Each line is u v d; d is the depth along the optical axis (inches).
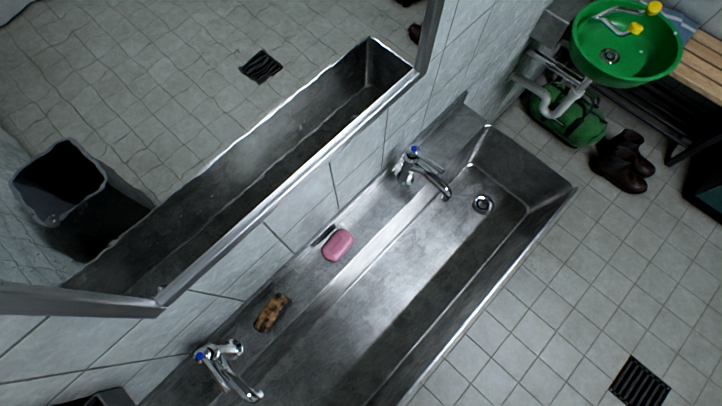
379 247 38.67
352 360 37.37
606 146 72.06
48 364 15.20
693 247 67.61
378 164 32.14
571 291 65.01
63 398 18.21
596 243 68.00
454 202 43.27
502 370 60.65
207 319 26.33
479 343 62.12
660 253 67.26
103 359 18.56
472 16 24.45
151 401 28.68
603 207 70.45
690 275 65.83
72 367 16.81
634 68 39.84
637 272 66.09
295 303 32.30
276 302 31.04
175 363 27.76
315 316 37.21
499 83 49.87
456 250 41.26
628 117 77.41
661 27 39.16
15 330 12.36
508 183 42.90
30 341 13.33
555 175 36.87
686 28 62.07
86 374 18.30
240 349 30.73
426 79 26.22
